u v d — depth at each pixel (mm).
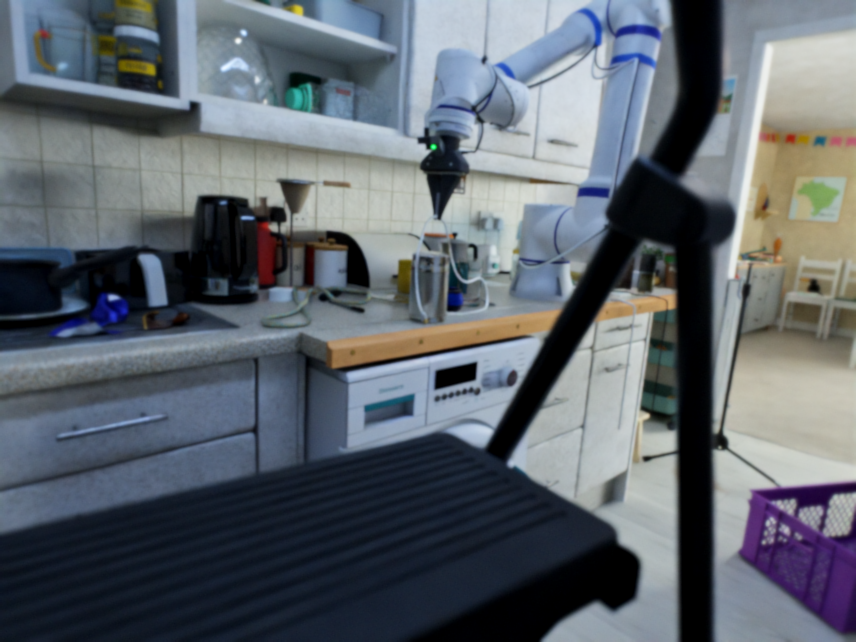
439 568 295
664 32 3227
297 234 1726
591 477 2069
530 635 301
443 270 1203
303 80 1561
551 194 2778
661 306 1902
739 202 3024
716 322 3159
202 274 1272
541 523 347
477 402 1293
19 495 815
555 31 1478
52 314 1008
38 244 1277
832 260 6421
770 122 6134
